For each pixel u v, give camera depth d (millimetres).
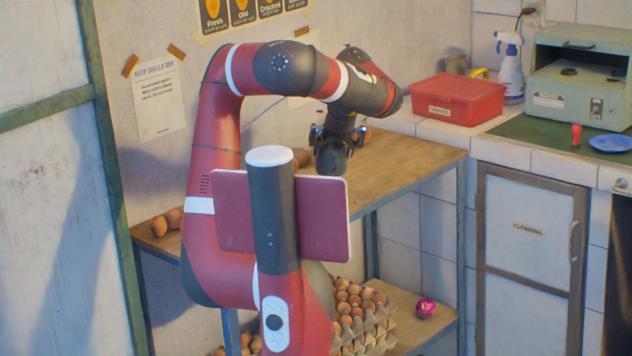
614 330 2637
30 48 1740
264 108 2603
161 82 2316
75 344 1972
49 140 1817
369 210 2419
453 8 3142
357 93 1881
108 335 2055
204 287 1758
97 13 2140
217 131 1795
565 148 2515
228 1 2414
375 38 2882
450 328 2857
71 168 1876
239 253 1747
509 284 2743
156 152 2360
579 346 2651
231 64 1775
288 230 1602
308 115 2741
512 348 2818
